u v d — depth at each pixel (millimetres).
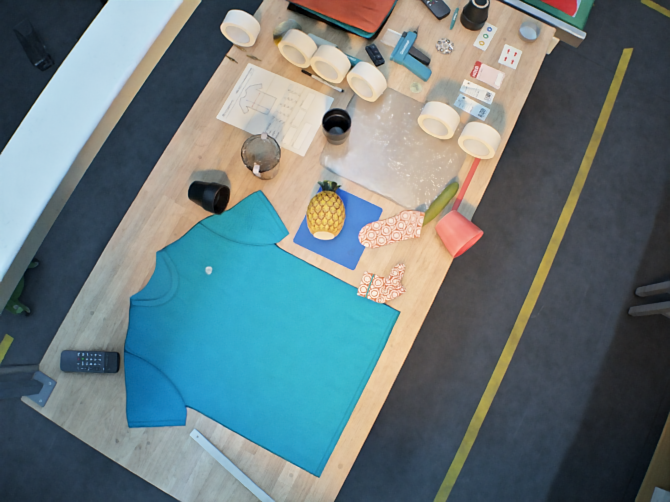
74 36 2494
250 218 1361
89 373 1275
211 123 1424
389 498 2050
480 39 1491
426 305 1323
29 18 2521
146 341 1291
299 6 1474
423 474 2071
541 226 2302
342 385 1273
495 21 1507
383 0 1459
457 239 1265
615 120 2422
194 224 1362
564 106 2433
